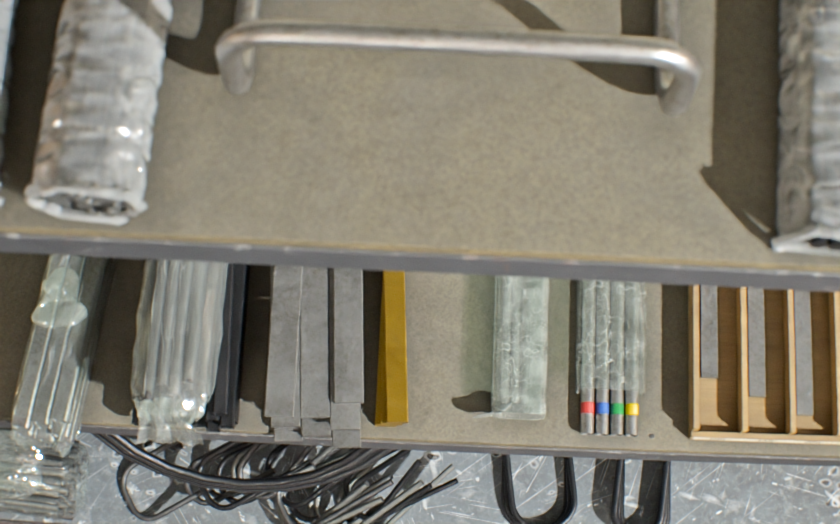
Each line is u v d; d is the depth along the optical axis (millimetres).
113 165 1269
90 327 2116
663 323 2201
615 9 1385
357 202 1323
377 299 2203
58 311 2108
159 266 2040
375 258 1340
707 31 1381
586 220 1322
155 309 2021
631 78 1365
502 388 2153
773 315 2200
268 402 2066
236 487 2696
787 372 2155
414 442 2159
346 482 2884
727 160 1343
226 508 2809
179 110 1345
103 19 1299
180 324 2015
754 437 2128
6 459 2780
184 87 1352
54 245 1344
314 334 2105
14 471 2786
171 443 2882
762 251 1317
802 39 1346
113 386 2155
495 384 2169
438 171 1333
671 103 1287
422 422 2150
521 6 1384
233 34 1210
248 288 2197
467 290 2210
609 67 1367
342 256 1339
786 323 2176
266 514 2891
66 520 2878
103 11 1301
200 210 1317
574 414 2158
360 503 2793
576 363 2180
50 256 2212
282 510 2834
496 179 1332
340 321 2103
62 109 1287
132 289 2199
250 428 2141
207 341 2027
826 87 1321
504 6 1384
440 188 1328
